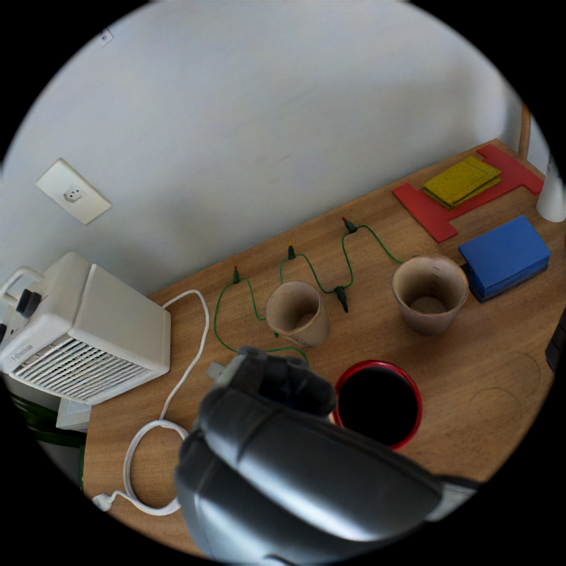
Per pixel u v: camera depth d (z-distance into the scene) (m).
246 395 0.073
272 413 0.067
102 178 0.427
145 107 0.359
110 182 0.436
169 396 0.432
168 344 0.479
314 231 0.514
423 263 0.301
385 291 0.382
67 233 0.495
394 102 0.410
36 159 0.373
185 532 0.297
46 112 0.324
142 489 0.358
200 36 0.305
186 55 0.320
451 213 0.397
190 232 0.551
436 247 0.384
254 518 0.055
